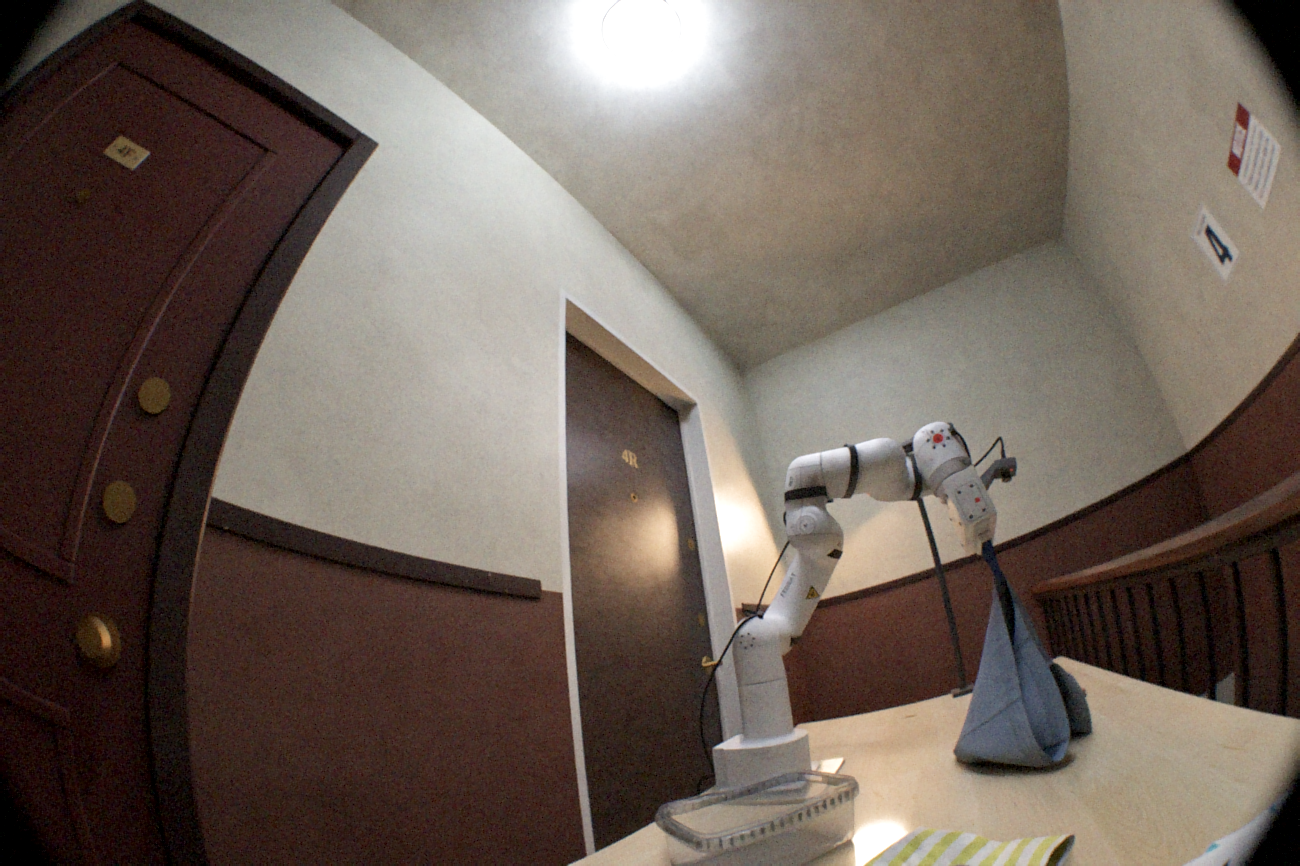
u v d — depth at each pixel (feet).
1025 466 5.364
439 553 2.226
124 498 0.913
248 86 1.607
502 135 4.293
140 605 0.866
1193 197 1.744
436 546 2.226
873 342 7.638
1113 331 4.709
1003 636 1.339
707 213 5.699
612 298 5.149
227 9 1.225
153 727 0.673
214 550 1.224
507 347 3.292
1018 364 5.821
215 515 1.259
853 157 4.852
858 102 4.109
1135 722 0.716
